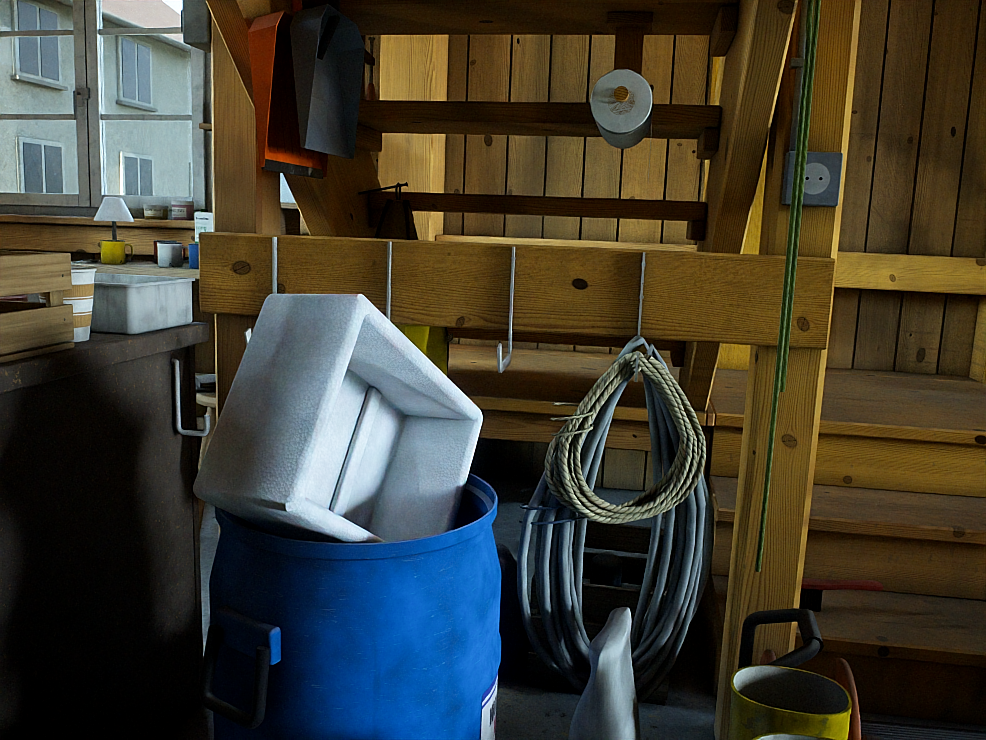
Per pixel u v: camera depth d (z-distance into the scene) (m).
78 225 3.330
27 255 1.134
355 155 1.864
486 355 3.009
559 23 1.576
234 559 1.034
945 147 2.853
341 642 0.974
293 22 1.301
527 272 1.453
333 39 1.468
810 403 1.433
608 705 1.253
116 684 1.403
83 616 1.305
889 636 1.733
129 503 1.411
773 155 1.400
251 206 1.576
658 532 1.484
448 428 1.268
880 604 1.886
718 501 2.023
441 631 1.017
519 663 1.923
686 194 3.032
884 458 2.151
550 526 1.384
